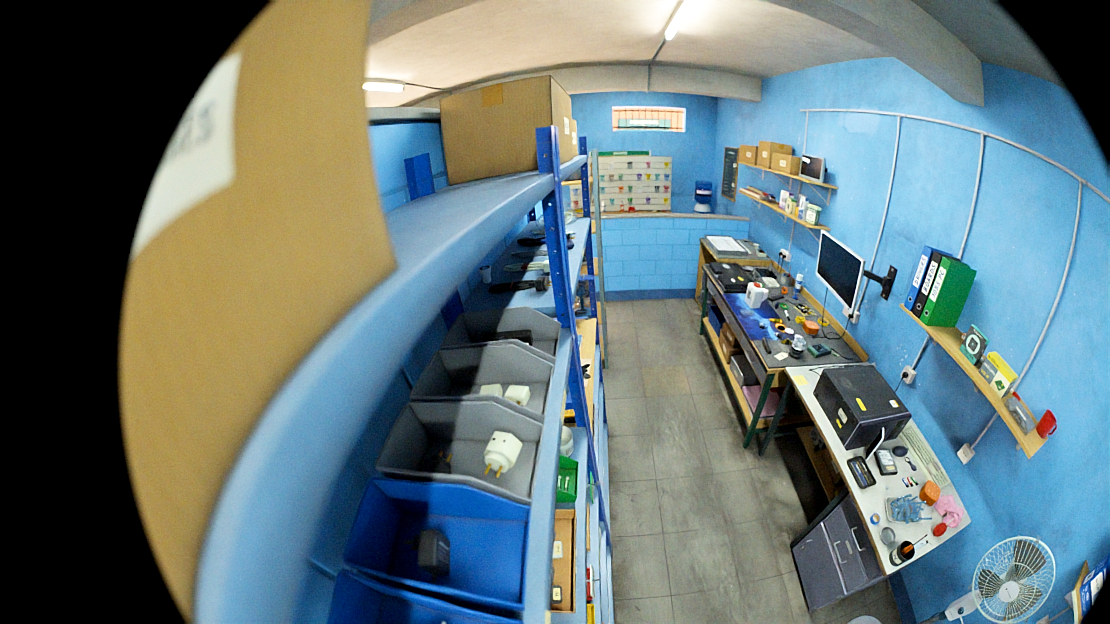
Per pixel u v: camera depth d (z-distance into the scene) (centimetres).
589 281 164.7
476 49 128.7
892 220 138.1
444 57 124.0
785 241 276.6
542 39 138.4
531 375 57.7
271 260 5.4
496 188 37.9
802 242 247.2
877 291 164.5
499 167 58.6
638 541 177.4
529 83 47.1
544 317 66.1
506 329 66.8
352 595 20.6
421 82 158.2
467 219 21.8
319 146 6.1
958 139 68.6
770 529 178.0
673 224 351.3
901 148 111.0
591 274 162.1
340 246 9.0
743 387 238.2
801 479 205.0
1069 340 34.5
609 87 244.9
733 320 242.7
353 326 9.4
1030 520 45.0
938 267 89.9
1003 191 54.8
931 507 95.2
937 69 42.0
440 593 24.3
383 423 44.7
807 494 194.9
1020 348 63.9
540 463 45.4
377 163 36.9
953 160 78.1
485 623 26.4
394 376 49.1
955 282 87.9
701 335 346.9
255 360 5.1
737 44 146.0
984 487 79.5
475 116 49.9
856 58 105.8
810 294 243.6
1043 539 32.9
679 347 329.7
